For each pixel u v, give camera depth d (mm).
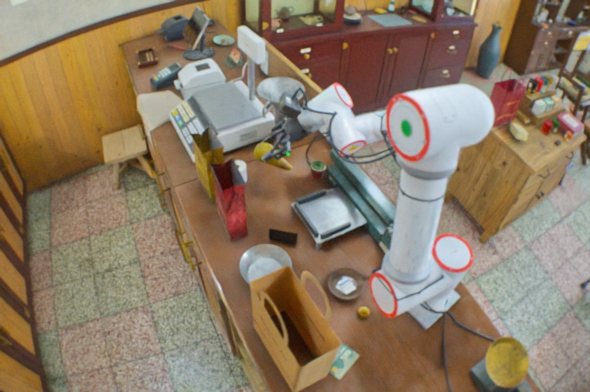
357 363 908
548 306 1933
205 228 1184
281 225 1202
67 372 1619
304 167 1380
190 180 1322
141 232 2267
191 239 1354
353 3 2679
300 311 886
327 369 825
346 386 866
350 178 1225
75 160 2522
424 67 3027
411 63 2922
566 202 2556
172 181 1317
